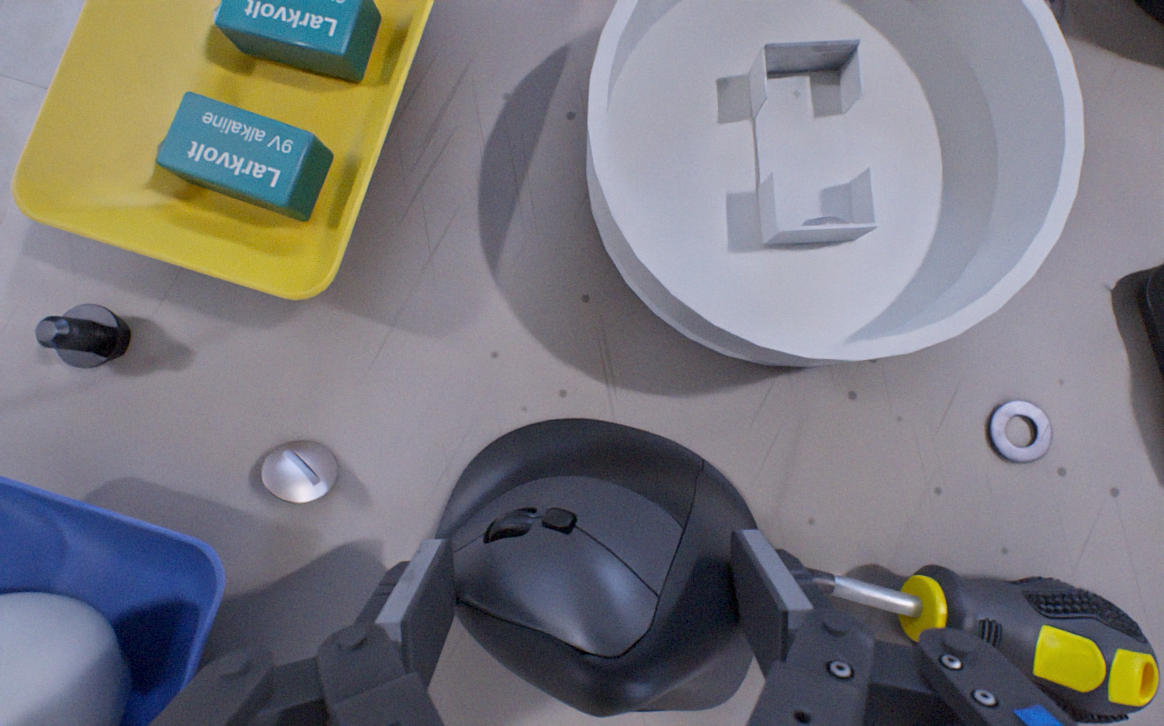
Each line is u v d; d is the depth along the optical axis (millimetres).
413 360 188
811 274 169
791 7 177
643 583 129
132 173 185
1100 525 184
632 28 161
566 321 190
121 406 187
